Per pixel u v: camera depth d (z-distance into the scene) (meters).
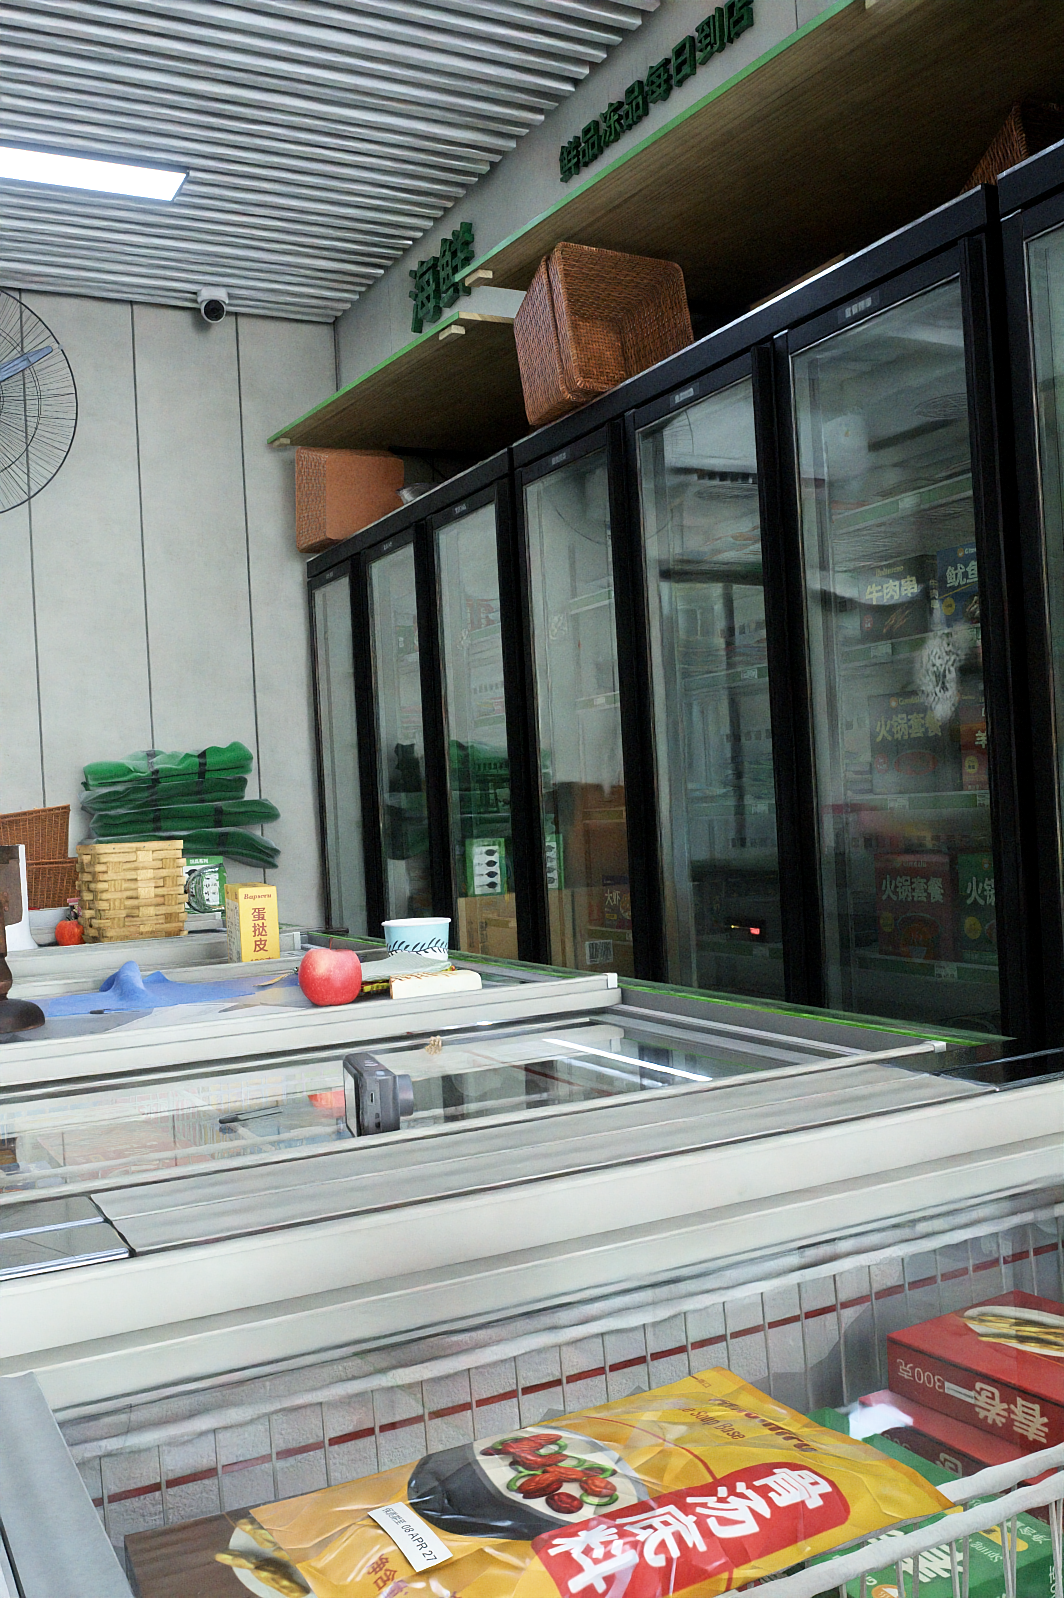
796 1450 0.488
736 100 2.855
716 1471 0.466
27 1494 0.515
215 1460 0.718
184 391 5.514
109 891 2.783
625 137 3.796
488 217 4.542
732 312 4.280
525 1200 0.783
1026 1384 0.767
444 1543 0.429
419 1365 0.751
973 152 3.141
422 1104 2.034
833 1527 0.444
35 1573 0.460
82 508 5.324
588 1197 0.802
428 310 4.913
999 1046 1.132
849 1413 0.876
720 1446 0.487
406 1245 0.750
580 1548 0.422
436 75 3.826
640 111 3.689
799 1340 0.890
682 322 3.779
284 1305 0.706
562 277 3.566
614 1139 0.900
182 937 2.713
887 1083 1.024
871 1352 0.920
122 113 3.964
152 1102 1.990
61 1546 0.475
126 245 4.856
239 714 5.585
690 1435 0.499
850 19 2.532
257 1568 0.619
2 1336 0.655
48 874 4.866
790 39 2.621
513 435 5.536
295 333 5.729
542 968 1.954
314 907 5.708
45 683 5.247
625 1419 0.514
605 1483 0.461
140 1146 1.624
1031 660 2.358
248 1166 0.888
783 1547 0.435
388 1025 1.515
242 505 5.611
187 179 4.356
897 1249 0.903
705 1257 0.862
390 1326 0.715
